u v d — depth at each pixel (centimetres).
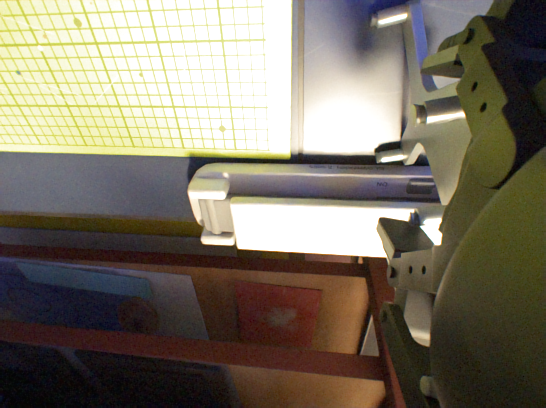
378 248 25.2
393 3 18.5
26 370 59.0
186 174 29.0
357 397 52.2
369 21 19.2
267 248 27.0
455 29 18.9
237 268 59.6
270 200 24.1
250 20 19.8
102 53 22.4
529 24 8.3
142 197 31.7
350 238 24.9
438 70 11.8
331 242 25.5
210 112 24.3
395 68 20.8
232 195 26.3
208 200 26.0
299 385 52.1
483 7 18.0
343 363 43.8
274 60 21.1
